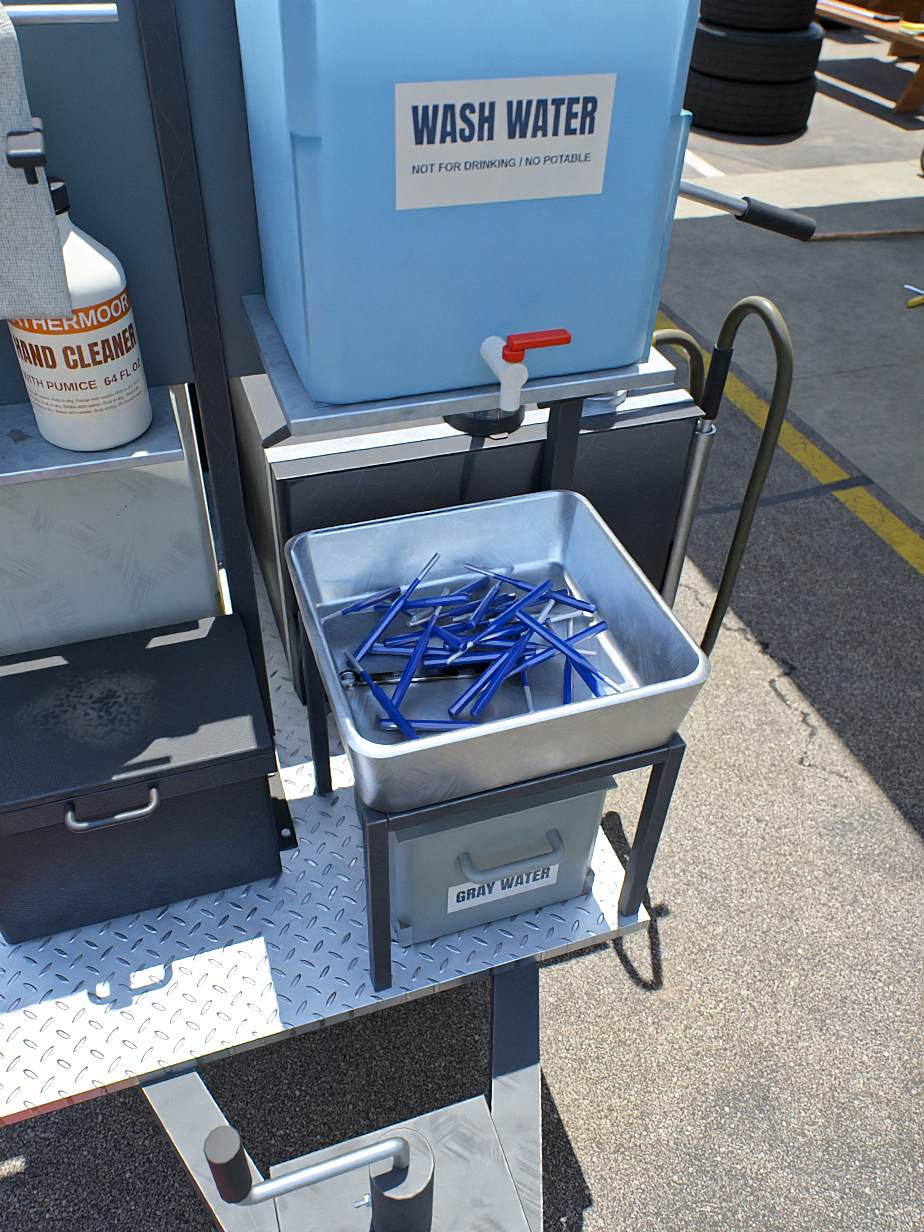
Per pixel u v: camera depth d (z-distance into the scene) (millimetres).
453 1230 887
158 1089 980
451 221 700
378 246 694
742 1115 1441
